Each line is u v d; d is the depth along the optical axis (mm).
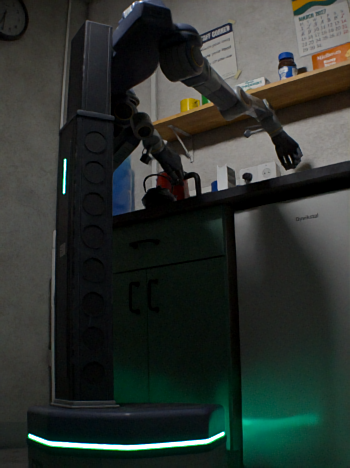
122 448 1254
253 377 1685
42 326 2693
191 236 1918
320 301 1607
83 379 1404
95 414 1290
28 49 2894
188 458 1306
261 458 1615
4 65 2745
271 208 1756
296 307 1647
